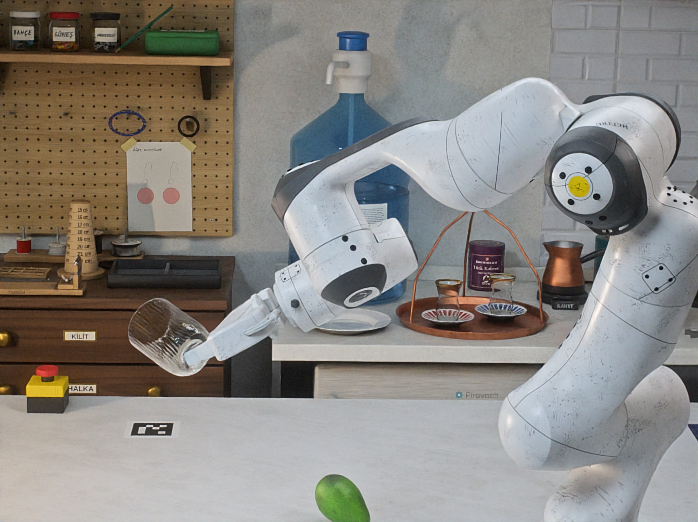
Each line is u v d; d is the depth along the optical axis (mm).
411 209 3590
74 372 3178
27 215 3530
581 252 3623
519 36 3516
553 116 1657
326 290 1860
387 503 2421
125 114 3431
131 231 3548
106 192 3527
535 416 1708
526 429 1712
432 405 2935
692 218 1627
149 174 3521
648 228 1628
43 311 3148
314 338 3062
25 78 3464
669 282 1641
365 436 2743
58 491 2439
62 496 2418
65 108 3482
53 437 2698
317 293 1942
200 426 2777
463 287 3365
